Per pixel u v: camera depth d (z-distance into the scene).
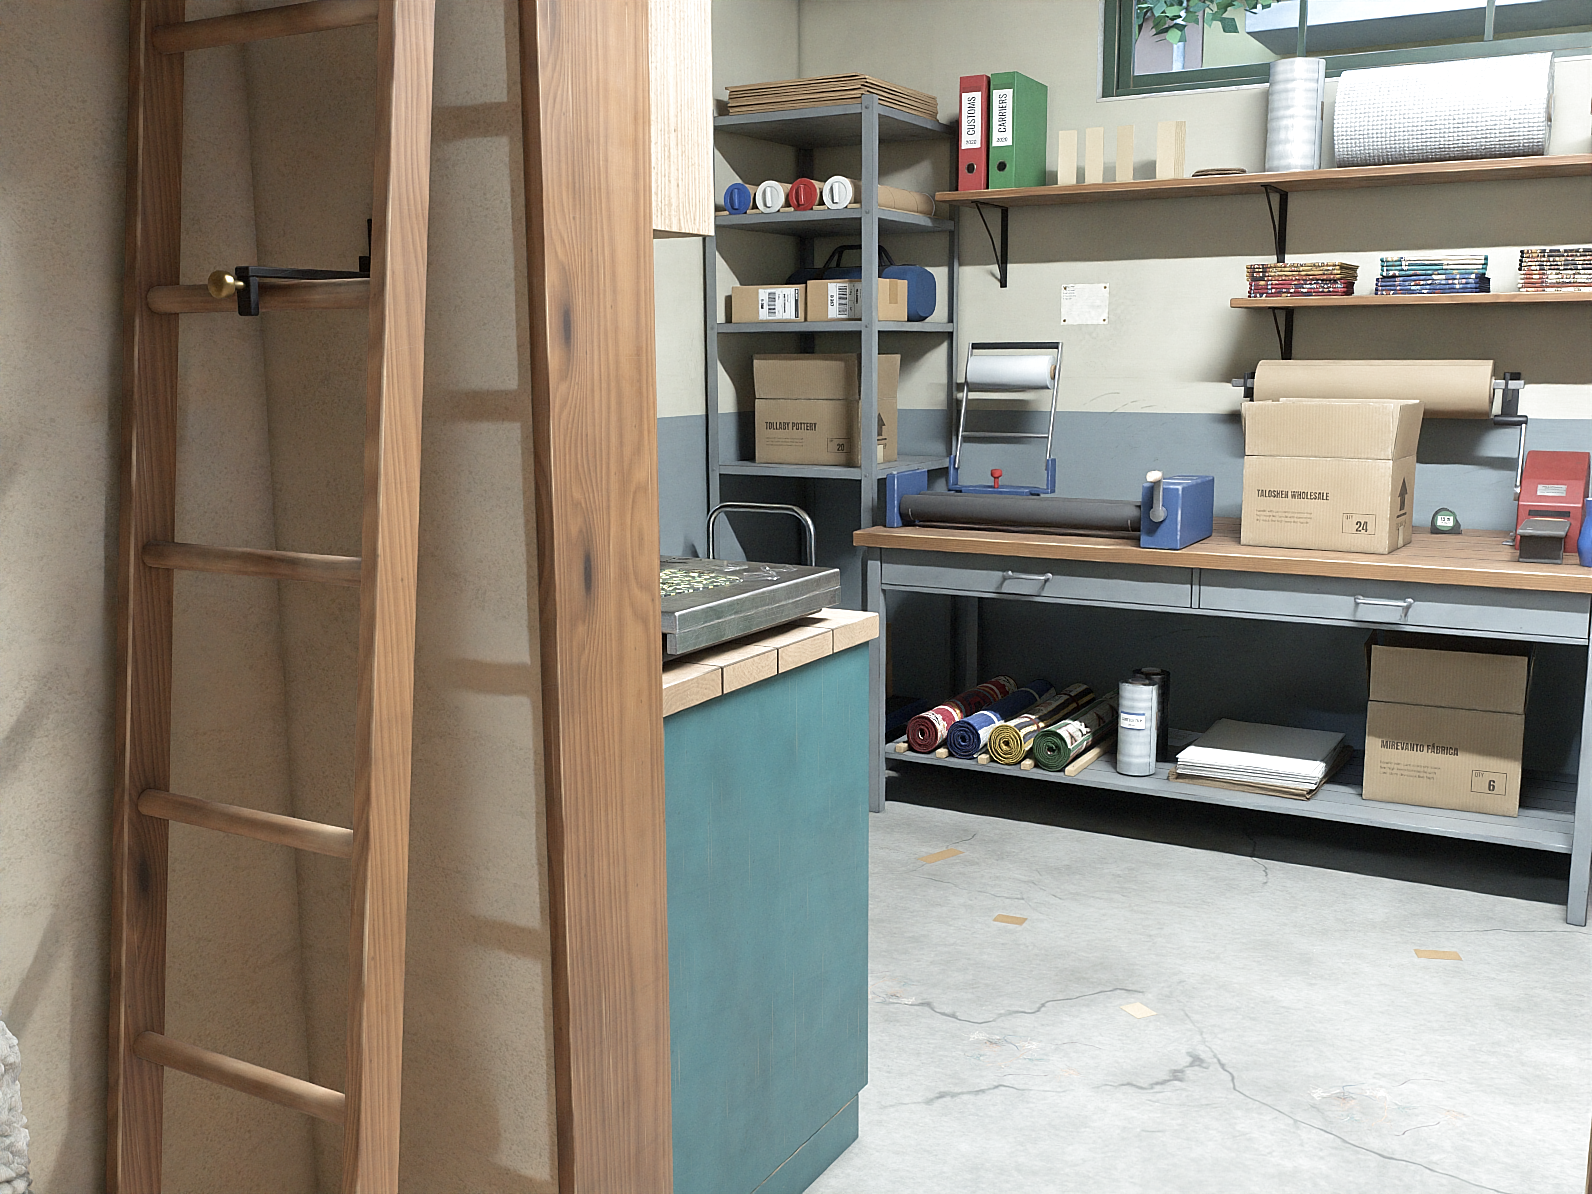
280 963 1.901
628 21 1.673
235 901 1.831
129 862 1.639
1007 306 4.666
